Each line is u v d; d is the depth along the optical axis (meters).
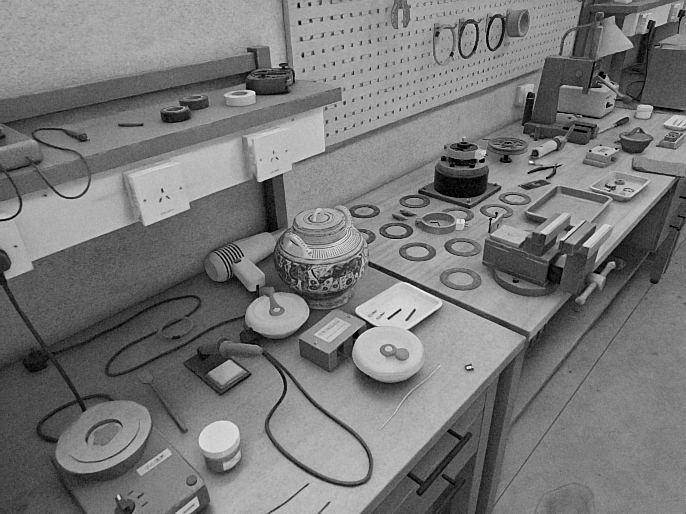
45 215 0.741
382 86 1.545
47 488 0.773
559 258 1.139
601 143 2.037
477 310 1.125
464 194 1.591
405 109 1.670
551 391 2.020
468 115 2.030
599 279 1.074
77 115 0.960
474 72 1.907
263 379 0.957
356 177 1.640
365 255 1.106
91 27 0.927
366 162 1.652
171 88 1.079
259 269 1.197
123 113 0.956
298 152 1.070
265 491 0.754
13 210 0.707
